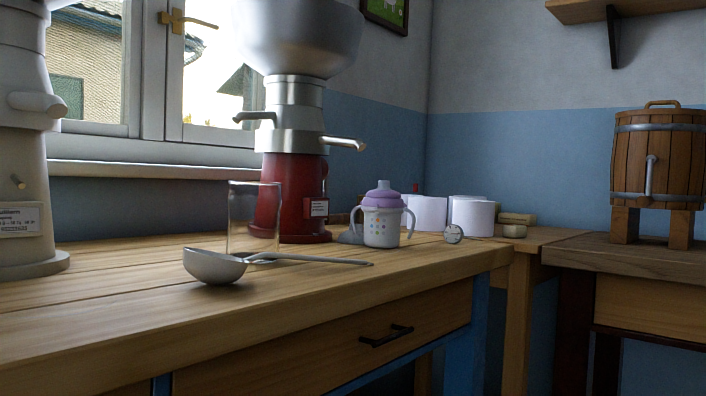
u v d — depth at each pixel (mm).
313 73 1091
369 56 1745
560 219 1805
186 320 501
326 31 1026
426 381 2006
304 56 1042
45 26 703
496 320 1944
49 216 708
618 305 1182
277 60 1055
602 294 1201
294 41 1014
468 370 1187
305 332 715
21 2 645
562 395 1246
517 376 1298
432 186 2090
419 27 1996
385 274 783
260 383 651
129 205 1088
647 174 1256
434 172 2083
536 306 1857
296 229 1089
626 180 1333
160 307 543
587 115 1749
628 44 1674
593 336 1243
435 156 2080
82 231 1013
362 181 1760
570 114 1780
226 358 604
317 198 1103
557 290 1814
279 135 1073
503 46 1912
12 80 639
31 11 658
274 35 1013
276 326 596
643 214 1657
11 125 633
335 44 1045
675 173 1265
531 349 1870
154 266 765
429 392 2033
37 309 516
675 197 1269
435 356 2094
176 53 1268
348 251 1000
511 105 1898
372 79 1767
